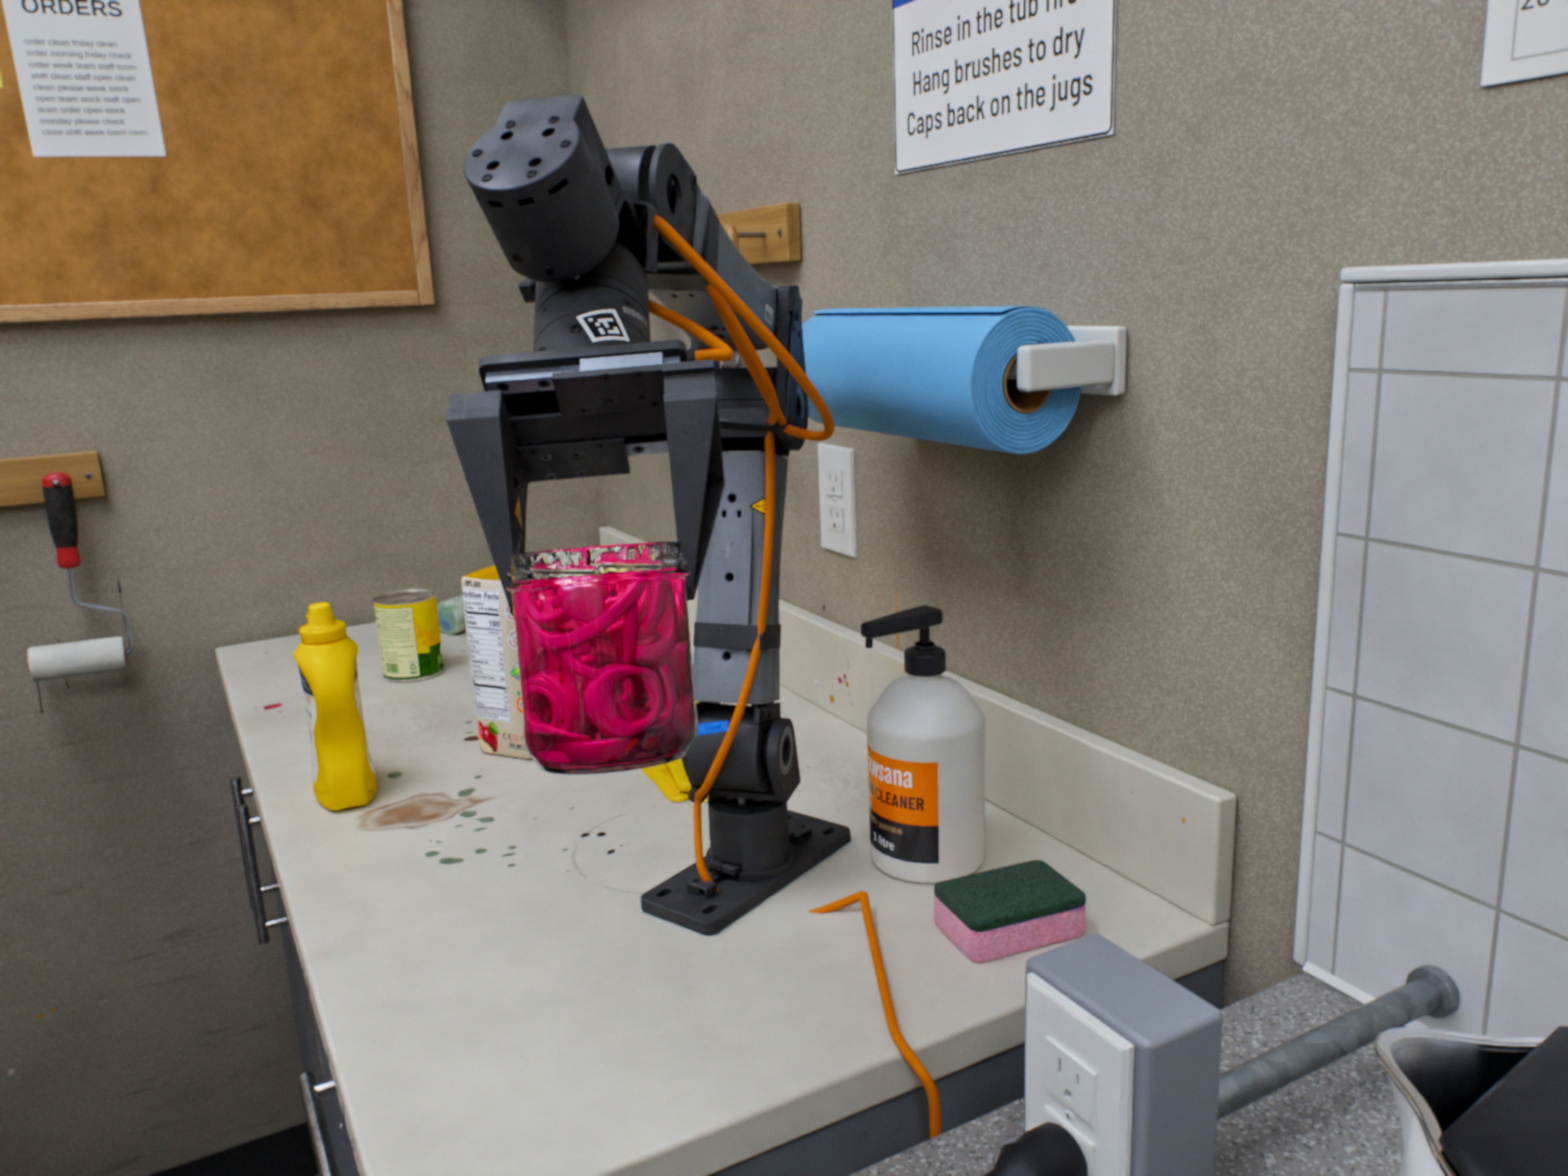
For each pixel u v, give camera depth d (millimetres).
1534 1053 374
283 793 1166
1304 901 793
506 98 1746
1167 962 840
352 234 1668
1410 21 653
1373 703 727
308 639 1099
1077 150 888
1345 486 721
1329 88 701
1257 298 767
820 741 1241
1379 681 721
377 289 1698
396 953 870
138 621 1644
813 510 1325
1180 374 833
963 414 852
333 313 1689
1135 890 914
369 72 1639
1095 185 877
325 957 868
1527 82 605
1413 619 695
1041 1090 595
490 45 1722
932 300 1073
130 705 1659
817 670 1331
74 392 1556
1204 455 825
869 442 1202
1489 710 663
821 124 1192
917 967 824
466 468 559
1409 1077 392
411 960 860
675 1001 796
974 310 867
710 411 562
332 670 1089
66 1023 1698
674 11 1442
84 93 1487
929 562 1140
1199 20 774
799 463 1337
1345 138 697
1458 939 700
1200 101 783
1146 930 858
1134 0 819
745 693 881
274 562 1714
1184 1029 540
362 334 1713
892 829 934
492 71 1730
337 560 1756
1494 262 623
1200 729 866
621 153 681
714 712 912
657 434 626
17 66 1450
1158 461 863
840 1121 725
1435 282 652
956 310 886
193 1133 1815
